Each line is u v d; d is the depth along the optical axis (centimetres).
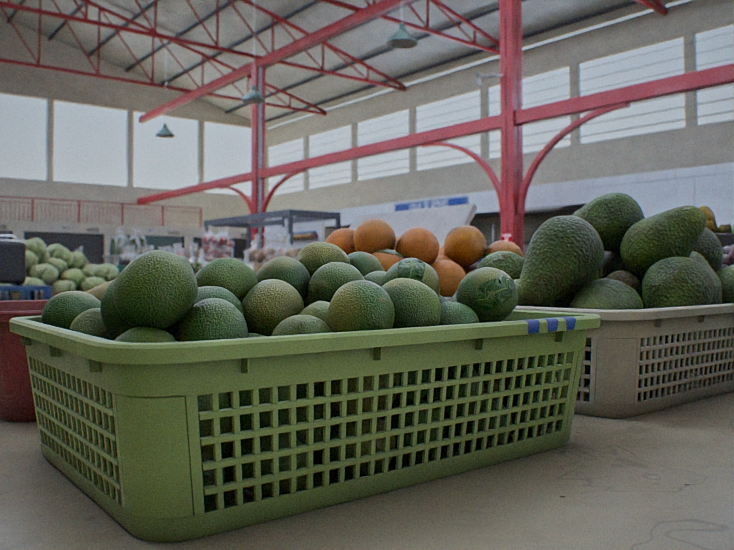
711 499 45.1
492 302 54.0
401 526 41.1
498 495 46.8
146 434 37.1
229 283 52.8
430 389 48.8
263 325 50.7
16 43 2439.8
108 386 38.7
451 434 50.7
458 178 2178.3
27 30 2462.9
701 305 78.3
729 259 120.1
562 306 94.3
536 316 66.6
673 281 81.4
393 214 206.0
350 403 47.2
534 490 47.8
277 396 41.0
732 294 91.7
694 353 78.7
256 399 40.2
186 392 37.4
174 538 38.2
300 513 43.3
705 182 1107.5
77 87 2579.5
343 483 44.9
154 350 35.5
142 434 37.1
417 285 50.1
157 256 42.6
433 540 38.8
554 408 58.4
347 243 117.0
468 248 119.3
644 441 61.4
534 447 57.0
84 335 40.7
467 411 51.5
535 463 54.7
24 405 68.7
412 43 1110.3
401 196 2386.8
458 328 48.5
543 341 56.2
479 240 120.6
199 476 38.4
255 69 2000.3
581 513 43.0
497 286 54.2
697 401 80.4
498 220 1885.3
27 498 45.4
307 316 46.4
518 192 1281.4
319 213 1285.8
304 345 40.6
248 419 42.2
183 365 37.1
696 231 86.9
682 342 76.6
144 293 41.3
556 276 77.1
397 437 51.8
